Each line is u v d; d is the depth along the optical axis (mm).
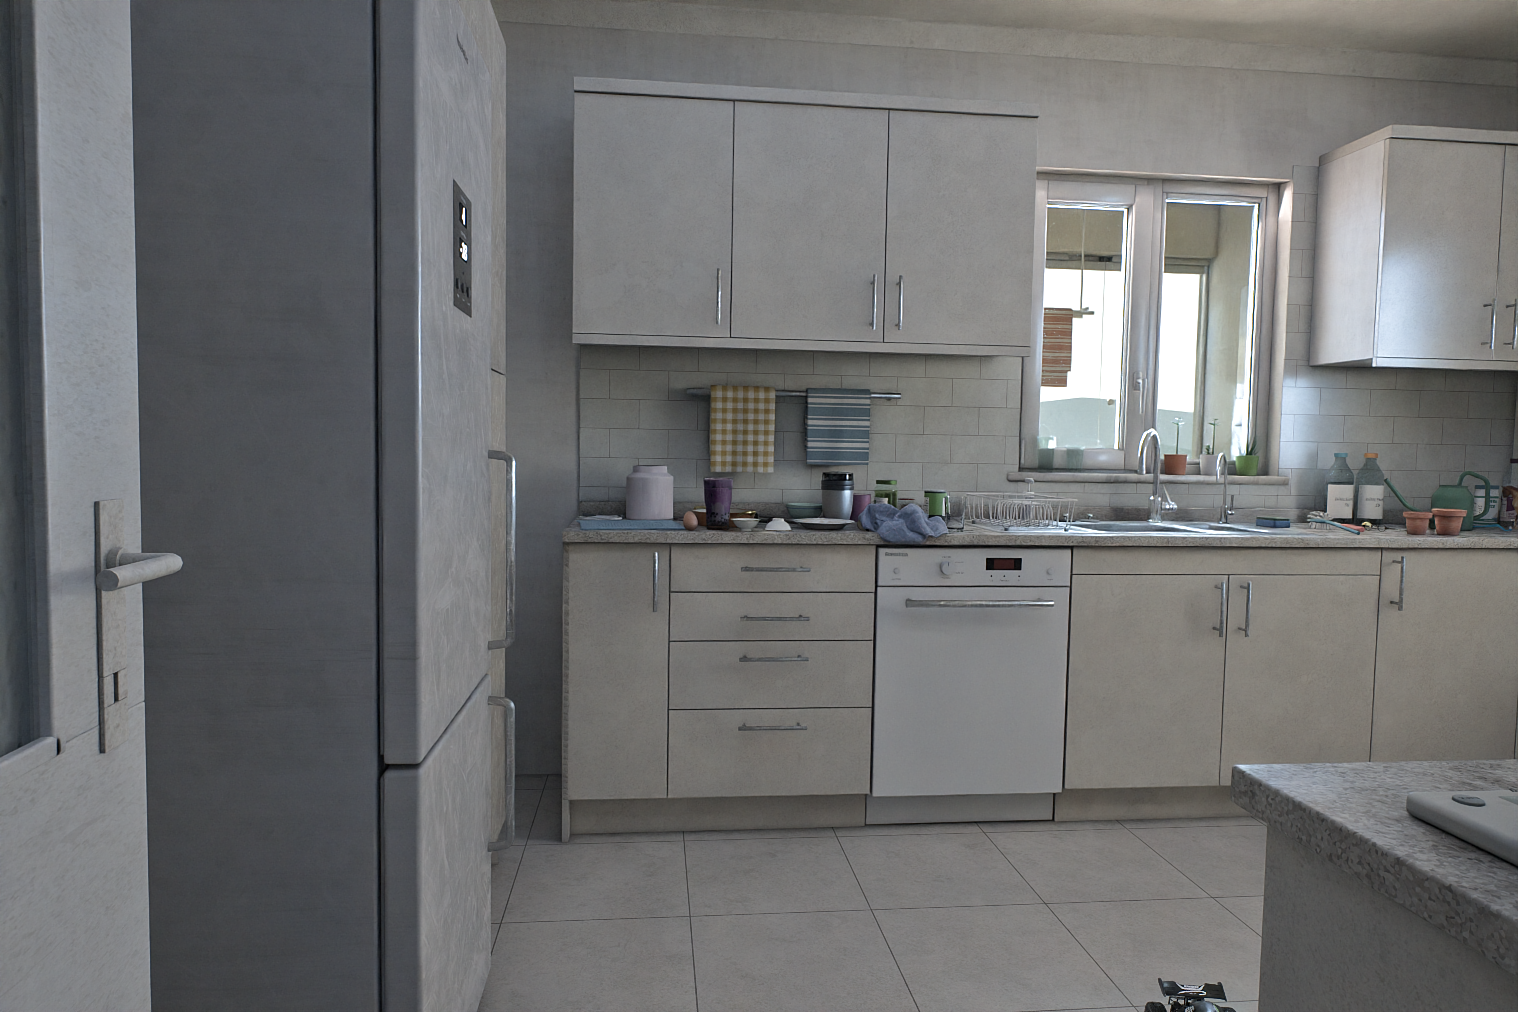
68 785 784
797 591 2780
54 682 758
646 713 2754
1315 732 2984
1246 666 2945
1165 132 3423
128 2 869
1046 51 3348
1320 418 3545
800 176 2958
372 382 1317
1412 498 3604
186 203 1276
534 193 3201
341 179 1295
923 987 2039
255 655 1320
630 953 2156
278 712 1328
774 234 2960
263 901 1342
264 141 1281
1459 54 3447
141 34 1257
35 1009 742
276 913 1345
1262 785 709
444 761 1505
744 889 2478
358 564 1328
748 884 2507
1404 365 3213
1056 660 2876
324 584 1325
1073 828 2920
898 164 2988
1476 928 524
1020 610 2854
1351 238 3321
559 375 3246
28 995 733
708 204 2933
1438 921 550
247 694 1322
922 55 3313
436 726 1445
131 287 878
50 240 748
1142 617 2899
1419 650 3005
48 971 759
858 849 2739
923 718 2842
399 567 1334
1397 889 580
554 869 2576
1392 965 599
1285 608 2948
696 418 3297
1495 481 3637
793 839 2801
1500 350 3247
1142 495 3488
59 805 772
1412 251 3191
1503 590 3024
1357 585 2969
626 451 3278
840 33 3260
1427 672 3013
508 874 2541
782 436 3333
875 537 2764
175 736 1315
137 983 901
